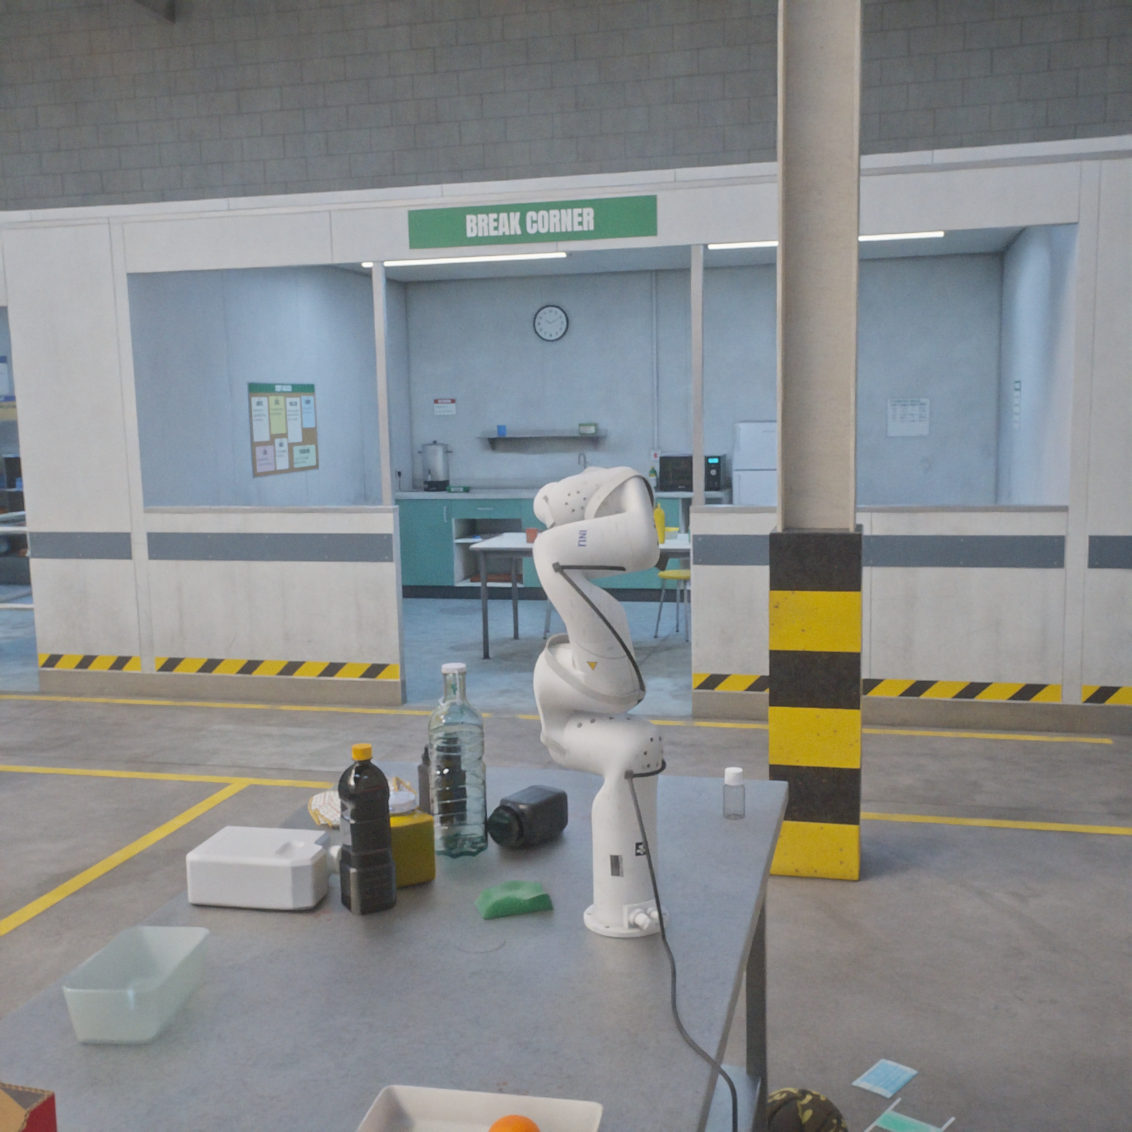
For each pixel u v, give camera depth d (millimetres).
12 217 7171
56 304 7182
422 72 10746
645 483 1894
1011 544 6115
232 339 8184
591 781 2590
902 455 10228
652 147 10373
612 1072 1473
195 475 7766
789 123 4190
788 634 4280
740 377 10451
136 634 7355
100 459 7252
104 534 7310
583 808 2421
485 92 10641
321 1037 1570
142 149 11459
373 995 1677
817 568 4226
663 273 10486
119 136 11496
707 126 10246
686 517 10439
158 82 11333
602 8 10318
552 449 10921
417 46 10726
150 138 11426
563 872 2095
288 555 7048
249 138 11200
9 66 11660
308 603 7063
